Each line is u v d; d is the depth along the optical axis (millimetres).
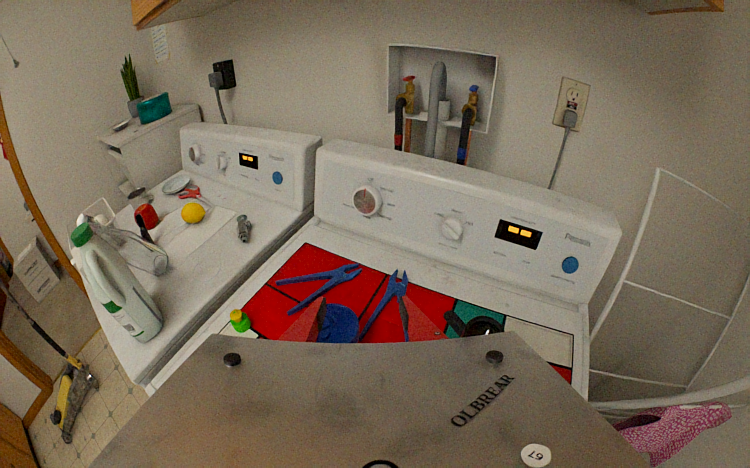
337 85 722
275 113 885
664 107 336
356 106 736
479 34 487
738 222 270
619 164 471
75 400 683
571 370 332
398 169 549
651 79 327
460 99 593
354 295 481
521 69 488
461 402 59
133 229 647
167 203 755
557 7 367
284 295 477
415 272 524
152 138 881
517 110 544
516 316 431
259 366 74
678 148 353
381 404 61
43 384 604
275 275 515
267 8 654
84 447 524
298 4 613
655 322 580
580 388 304
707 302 367
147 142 864
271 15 665
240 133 746
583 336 393
